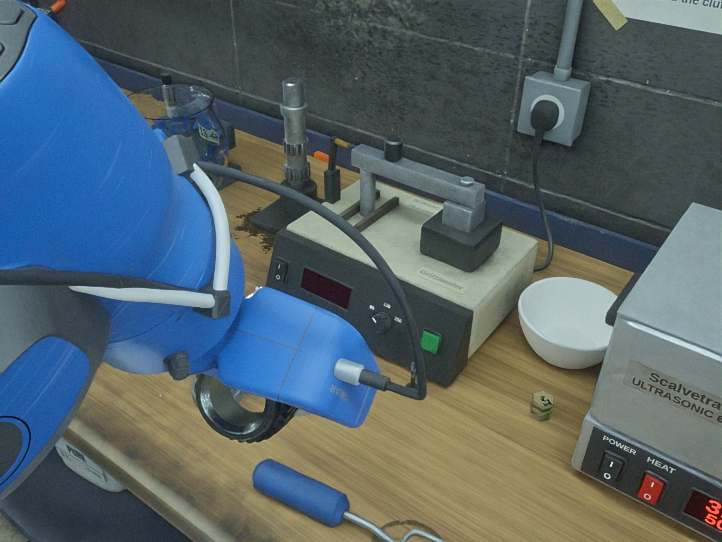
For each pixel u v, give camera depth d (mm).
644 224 1009
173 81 1517
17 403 220
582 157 1017
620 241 1019
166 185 260
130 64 1583
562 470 739
